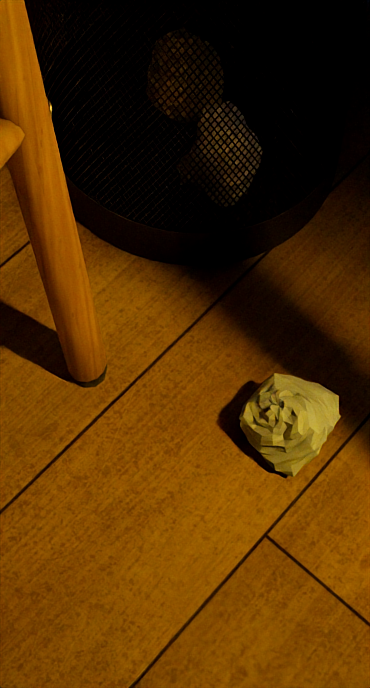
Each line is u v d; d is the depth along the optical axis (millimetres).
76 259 793
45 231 767
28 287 916
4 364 877
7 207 957
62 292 803
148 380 874
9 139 706
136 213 953
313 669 763
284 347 894
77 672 756
